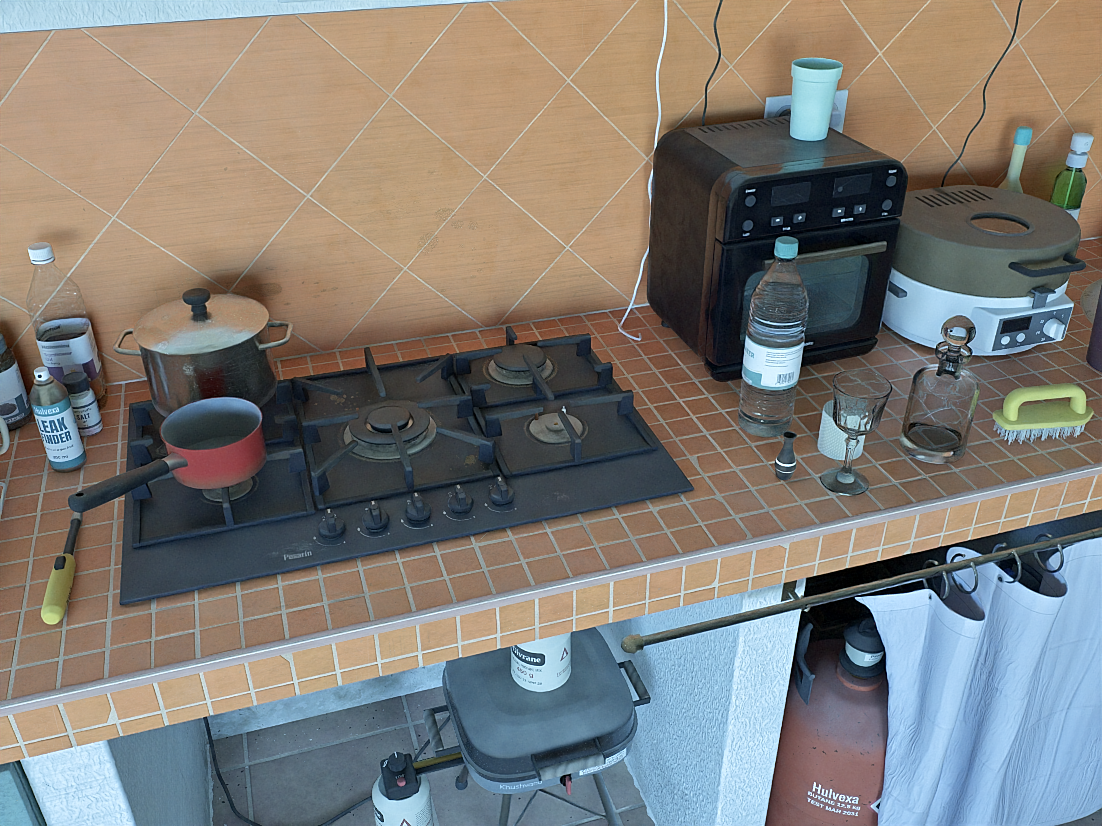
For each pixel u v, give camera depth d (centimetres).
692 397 175.4
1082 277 215.5
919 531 151.9
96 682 121.3
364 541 141.7
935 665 157.2
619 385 178.7
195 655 125.0
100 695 121.3
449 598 133.3
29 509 149.5
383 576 136.9
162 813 157.5
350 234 178.9
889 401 174.0
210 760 225.6
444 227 183.5
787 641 158.0
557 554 140.8
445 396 174.1
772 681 162.0
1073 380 179.7
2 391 162.9
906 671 164.4
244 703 128.8
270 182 170.1
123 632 128.2
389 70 166.7
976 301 179.0
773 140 172.8
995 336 178.4
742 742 167.8
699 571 141.9
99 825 133.8
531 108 177.3
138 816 138.7
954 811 192.2
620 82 179.8
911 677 164.6
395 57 166.0
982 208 189.8
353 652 130.0
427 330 193.1
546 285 195.9
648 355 187.7
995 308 178.8
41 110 154.2
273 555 139.3
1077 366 183.8
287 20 158.3
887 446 162.6
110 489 131.5
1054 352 188.2
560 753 178.8
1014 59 202.2
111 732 124.6
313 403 172.3
